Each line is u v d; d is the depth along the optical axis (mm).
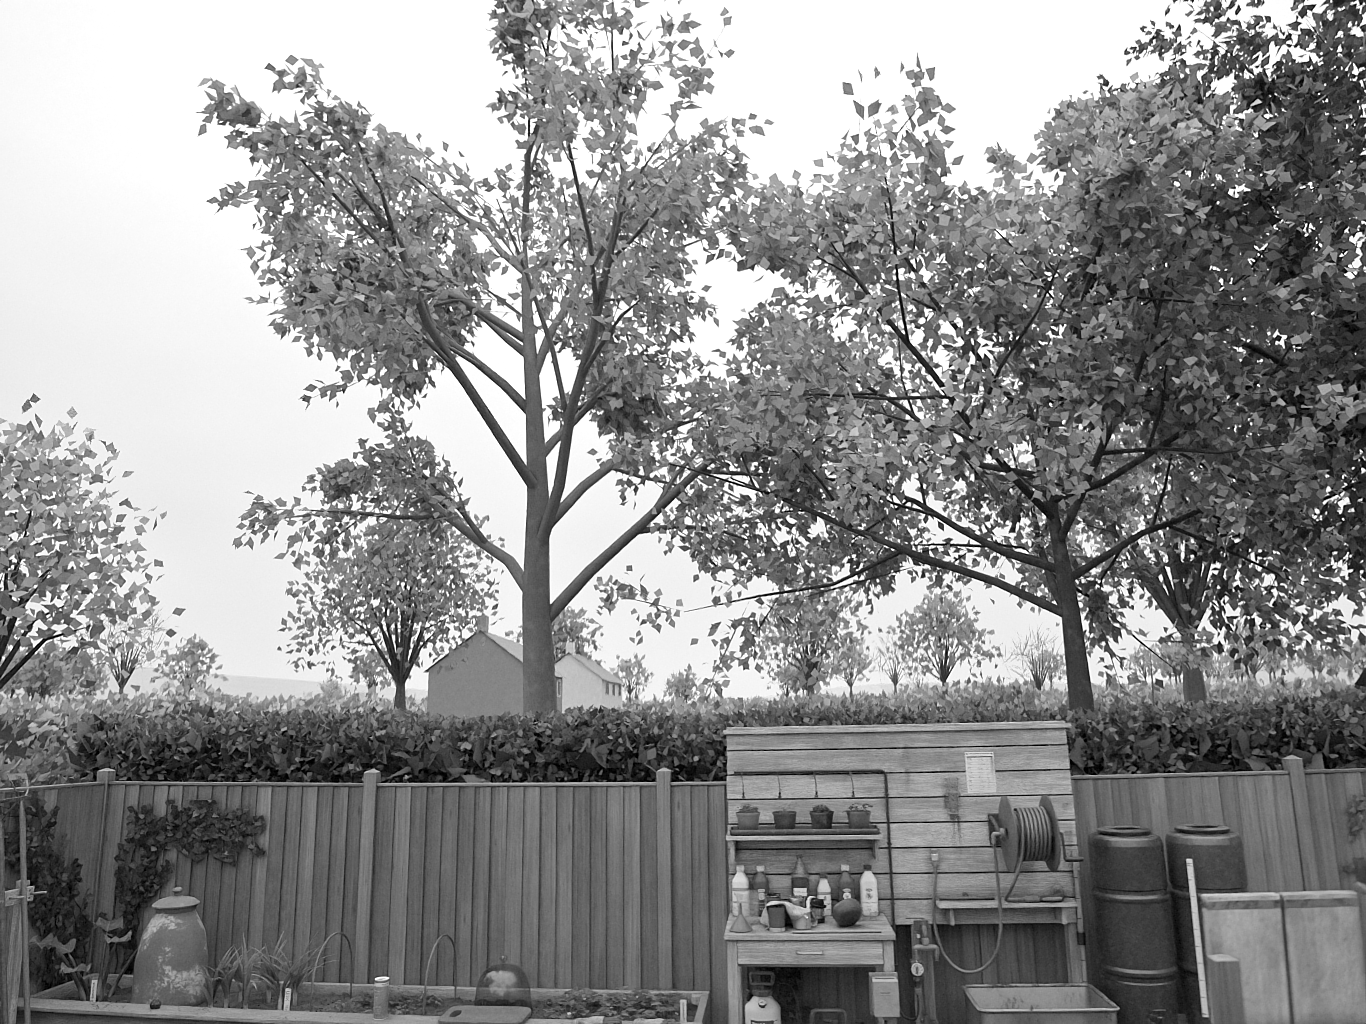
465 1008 4409
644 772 5449
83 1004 4488
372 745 5640
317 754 5696
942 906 4590
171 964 4687
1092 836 4601
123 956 5260
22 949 4387
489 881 5181
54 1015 4457
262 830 5357
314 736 5737
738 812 4861
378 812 5323
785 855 4874
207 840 5351
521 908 5114
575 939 5056
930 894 4759
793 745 4998
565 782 5289
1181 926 4436
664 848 5101
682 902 5047
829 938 4285
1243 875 4387
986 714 5625
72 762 5729
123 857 5366
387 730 5626
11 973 4413
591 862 5143
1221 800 4895
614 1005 4524
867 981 4860
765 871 4865
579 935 5056
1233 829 4853
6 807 4731
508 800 5266
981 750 4897
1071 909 4675
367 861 5239
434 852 5233
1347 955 2702
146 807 5432
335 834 5313
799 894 4718
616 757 5492
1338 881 4735
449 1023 4203
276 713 5889
